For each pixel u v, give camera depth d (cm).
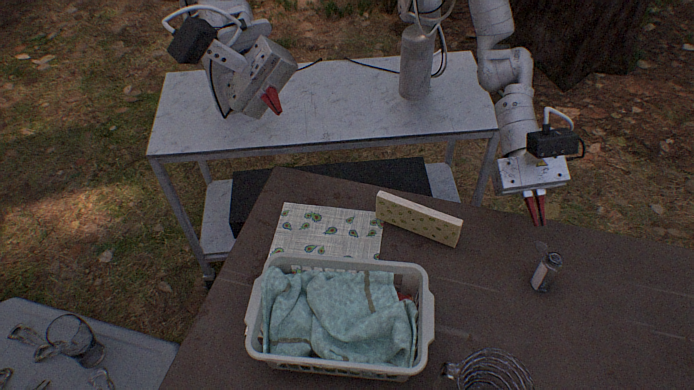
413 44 131.8
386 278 84.1
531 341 85.8
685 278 92.8
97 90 272.5
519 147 89.0
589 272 94.2
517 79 93.2
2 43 304.8
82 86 275.2
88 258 201.5
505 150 91.3
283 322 82.0
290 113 144.0
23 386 122.1
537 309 89.6
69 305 188.0
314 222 103.3
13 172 233.8
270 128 140.1
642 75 268.0
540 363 83.3
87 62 289.9
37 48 300.3
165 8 326.3
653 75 267.7
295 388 81.7
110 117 257.3
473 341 86.1
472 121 139.7
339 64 158.7
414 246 99.0
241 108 83.7
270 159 234.8
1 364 126.0
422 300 79.3
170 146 136.5
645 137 237.6
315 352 82.6
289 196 108.3
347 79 153.6
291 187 110.0
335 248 99.0
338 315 80.5
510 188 88.0
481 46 92.7
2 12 328.7
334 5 312.9
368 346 83.7
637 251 96.9
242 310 91.0
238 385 82.3
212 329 88.8
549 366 82.9
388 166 186.2
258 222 103.9
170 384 82.7
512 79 93.4
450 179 194.6
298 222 103.4
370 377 80.6
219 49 79.3
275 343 81.4
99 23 316.7
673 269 94.1
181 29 74.0
